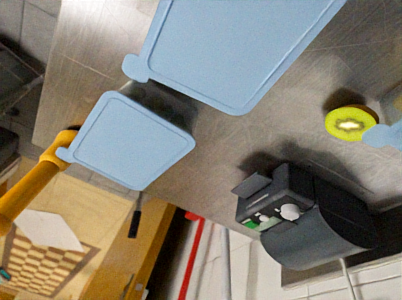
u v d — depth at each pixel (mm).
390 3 270
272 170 464
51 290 4853
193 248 985
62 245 3214
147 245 1146
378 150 395
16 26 1332
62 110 455
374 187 449
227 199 545
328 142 402
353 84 334
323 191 427
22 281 4779
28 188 385
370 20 283
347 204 435
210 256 979
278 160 445
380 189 449
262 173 474
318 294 518
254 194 457
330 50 311
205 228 1168
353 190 457
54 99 441
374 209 486
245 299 686
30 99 1659
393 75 318
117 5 319
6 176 2075
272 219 436
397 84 324
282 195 394
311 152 421
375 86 330
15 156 2051
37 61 1455
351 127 336
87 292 1613
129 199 2250
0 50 1270
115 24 336
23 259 3893
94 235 2875
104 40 353
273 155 440
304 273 553
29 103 1685
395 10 273
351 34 295
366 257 460
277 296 600
